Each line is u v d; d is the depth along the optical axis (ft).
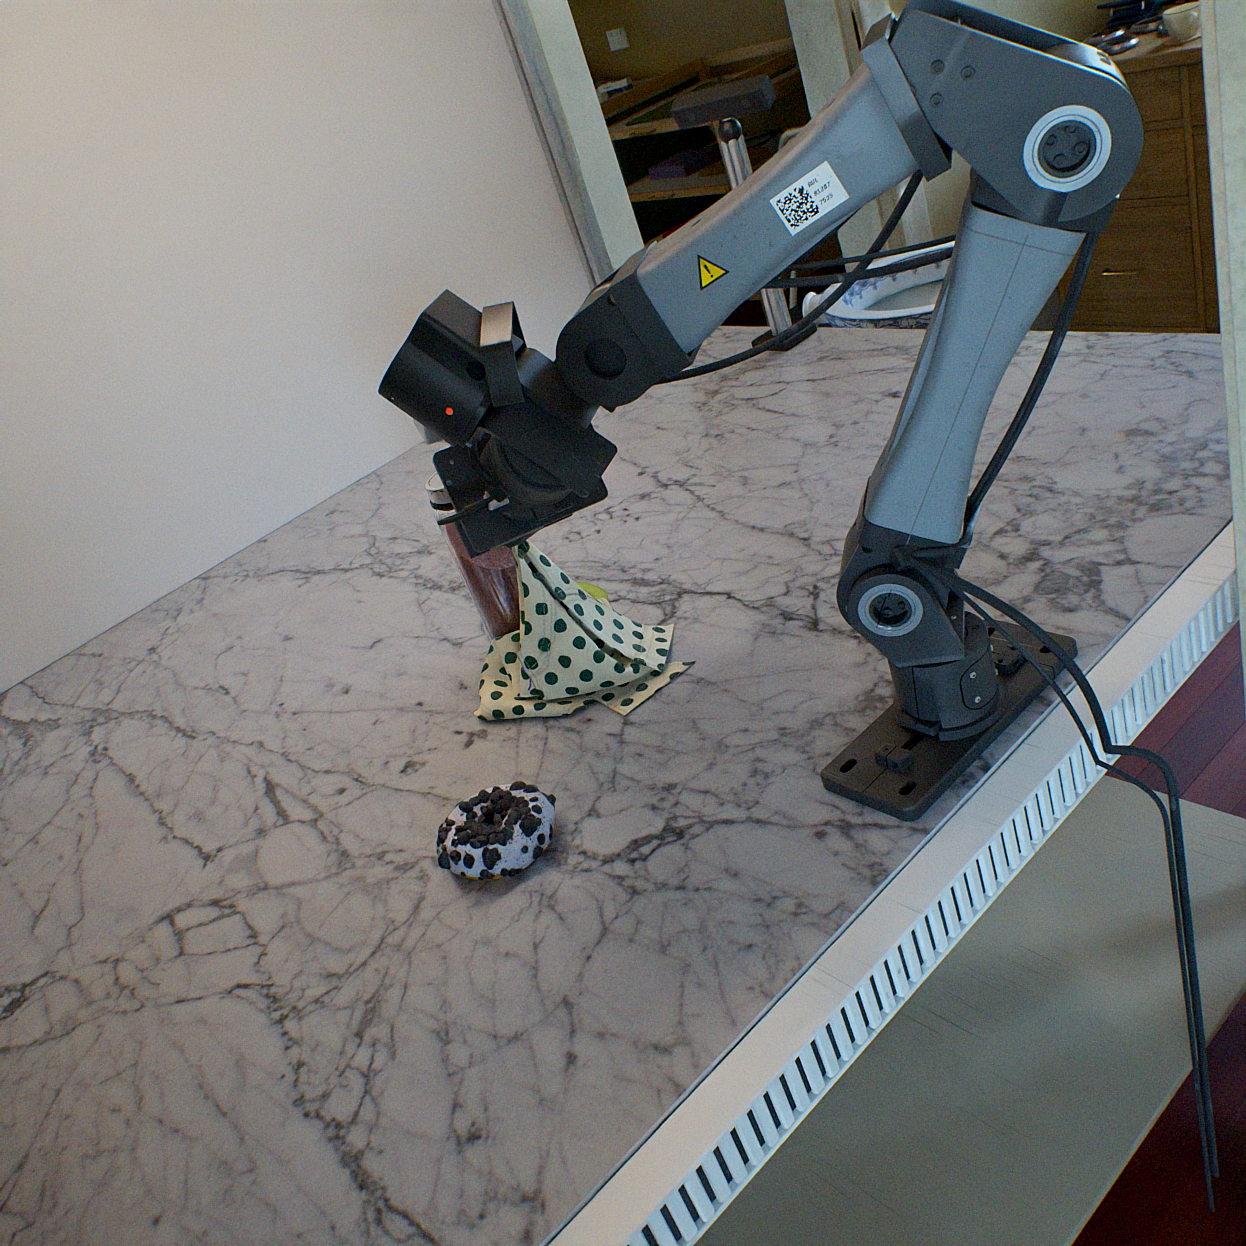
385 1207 1.949
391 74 4.831
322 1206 1.991
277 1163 2.099
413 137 4.950
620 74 16.271
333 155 4.747
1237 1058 4.663
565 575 3.030
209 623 4.298
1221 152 2.027
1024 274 1.888
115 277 4.320
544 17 6.995
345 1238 1.924
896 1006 2.135
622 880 2.435
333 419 4.982
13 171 4.042
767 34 14.070
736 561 3.424
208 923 2.765
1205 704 6.371
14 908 3.090
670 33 15.185
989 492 3.293
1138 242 9.631
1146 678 2.511
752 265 1.972
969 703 2.393
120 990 2.658
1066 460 3.306
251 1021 2.433
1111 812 4.915
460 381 2.245
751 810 2.490
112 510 4.483
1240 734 6.107
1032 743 2.404
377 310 5.008
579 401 2.293
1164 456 3.157
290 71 4.569
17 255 4.102
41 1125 2.372
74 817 3.399
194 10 4.304
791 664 2.896
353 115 4.765
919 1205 3.783
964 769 2.379
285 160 4.628
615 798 2.672
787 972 2.095
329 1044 2.306
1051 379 3.771
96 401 4.366
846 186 1.866
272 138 4.578
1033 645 2.599
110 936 2.846
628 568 3.605
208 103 4.401
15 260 4.102
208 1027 2.460
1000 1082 4.053
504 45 5.130
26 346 4.179
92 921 2.924
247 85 4.477
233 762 3.373
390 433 5.167
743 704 2.819
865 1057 4.305
